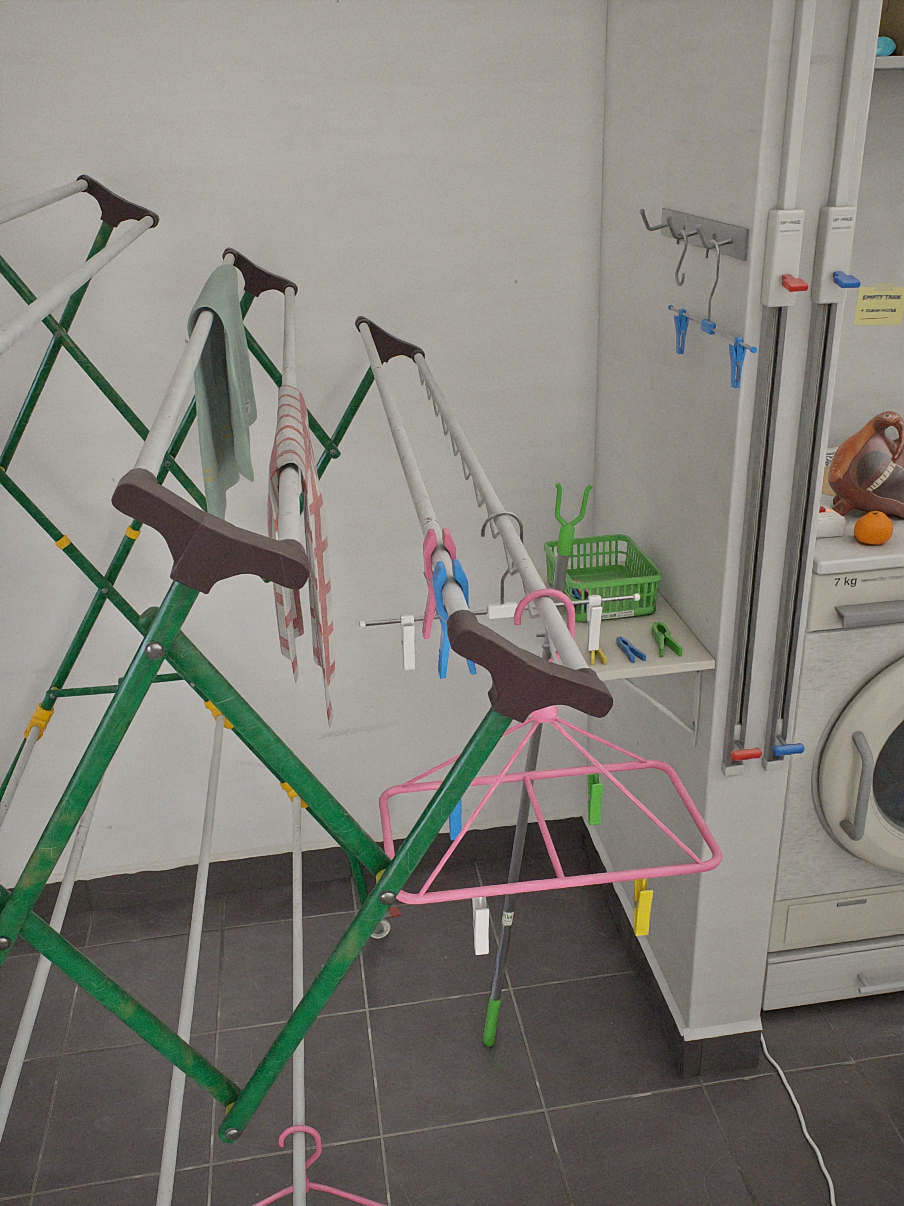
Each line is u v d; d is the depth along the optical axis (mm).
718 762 1750
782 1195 1812
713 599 1663
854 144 1379
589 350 2154
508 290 2080
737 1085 2012
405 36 1874
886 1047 2082
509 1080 2037
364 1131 1947
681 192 1639
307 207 1962
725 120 1460
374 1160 1893
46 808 2386
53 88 1824
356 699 2397
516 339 2122
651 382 1852
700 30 1516
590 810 1143
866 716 1837
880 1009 2167
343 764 2461
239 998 2245
